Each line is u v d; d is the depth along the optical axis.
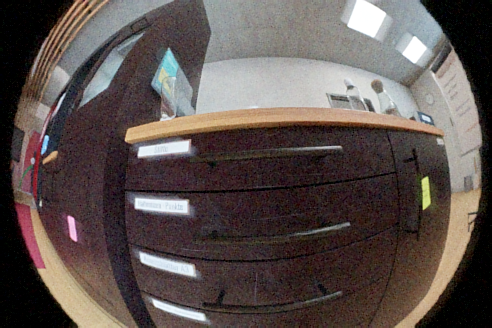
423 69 0.991
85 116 0.281
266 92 1.858
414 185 0.176
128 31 0.481
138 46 0.345
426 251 0.114
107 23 0.648
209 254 0.186
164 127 0.228
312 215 0.191
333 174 0.202
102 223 0.190
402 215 0.167
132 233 0.198
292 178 0.206
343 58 1.841
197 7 0.612
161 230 0.198
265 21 1.377
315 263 0.171
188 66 0.663
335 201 0.192
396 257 0.144
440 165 0.168
